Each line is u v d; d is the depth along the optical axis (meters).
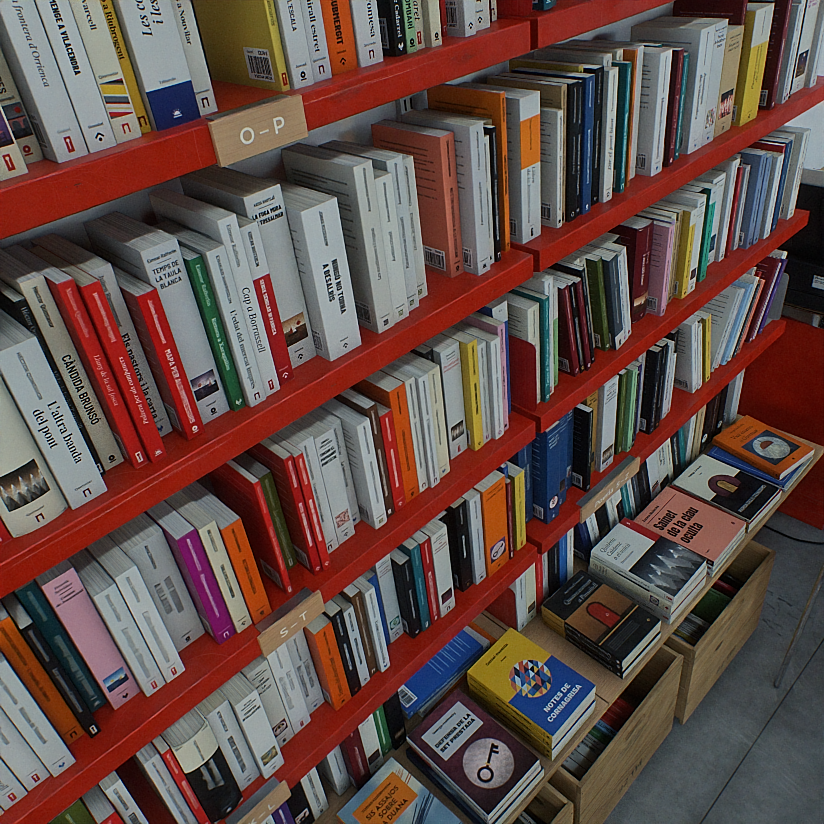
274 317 0.814
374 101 0.771
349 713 1.177
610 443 1.546
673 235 1.396
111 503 0.725
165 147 0.635
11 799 0.797
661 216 1.396
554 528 1.451
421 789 1.362
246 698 1.005
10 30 0.546
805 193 1.873
